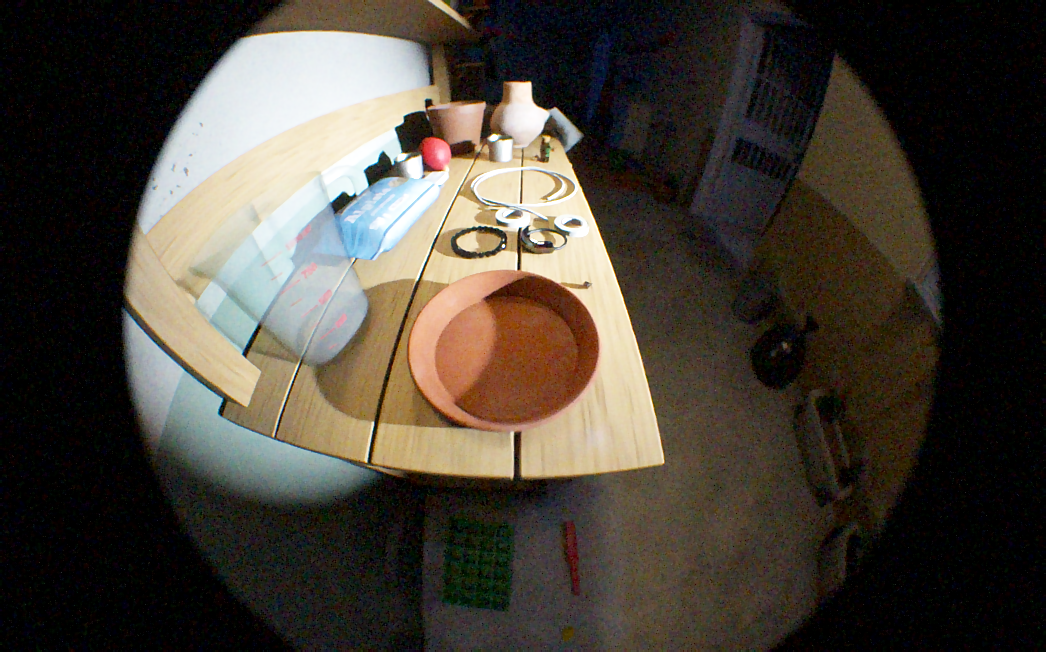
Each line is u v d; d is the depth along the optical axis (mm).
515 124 533
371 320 238
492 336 222
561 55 4872
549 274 285
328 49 208
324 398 182
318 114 266
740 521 687
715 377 1133
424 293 263
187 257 101
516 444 697
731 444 913
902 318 399
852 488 480
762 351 1068
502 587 599
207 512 87
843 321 774
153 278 56
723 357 1208
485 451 170
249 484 169
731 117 1425
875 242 521
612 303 262
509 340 220
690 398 1066
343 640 162
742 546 613
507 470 162
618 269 1605
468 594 571
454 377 197
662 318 1364
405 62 476
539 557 678
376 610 304
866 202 520
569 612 538
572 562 621
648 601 539
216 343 130
